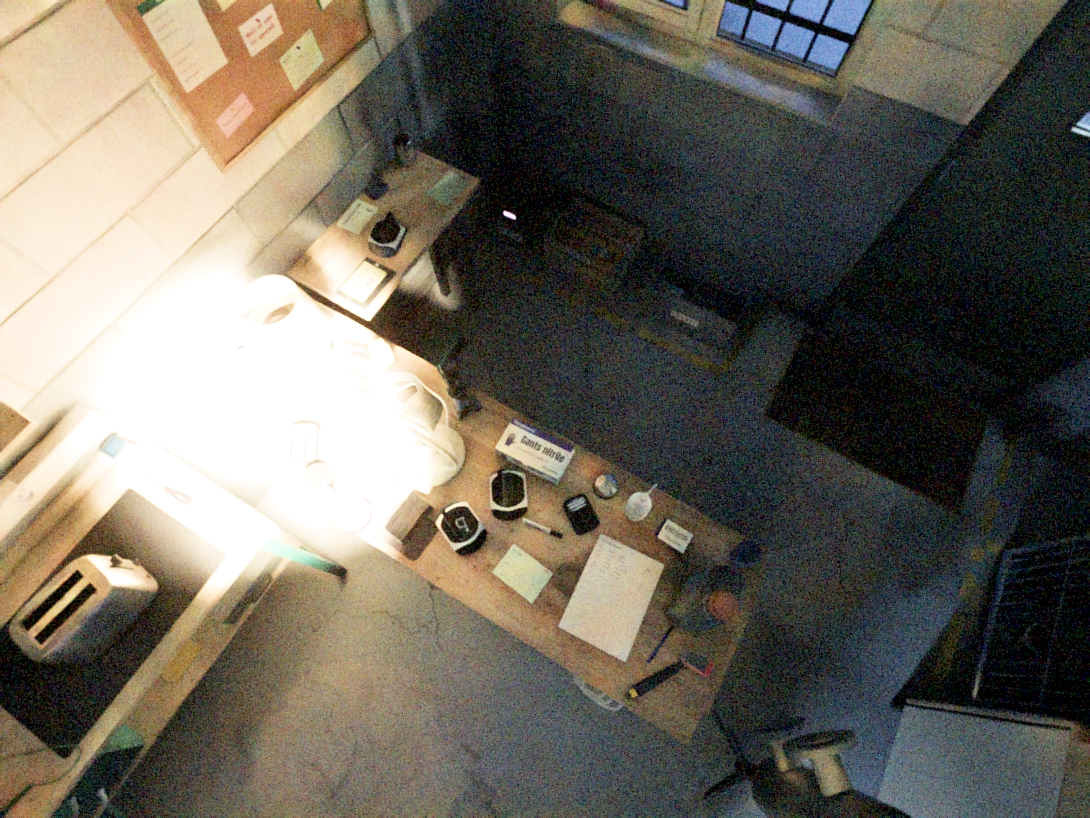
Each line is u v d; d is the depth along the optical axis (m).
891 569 2.554
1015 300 2.326
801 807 1.478
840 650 2.420
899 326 2.751
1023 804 1.561
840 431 2.817
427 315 3.083
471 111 2.676
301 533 2.614
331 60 1.817
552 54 2.521
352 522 1.704
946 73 1.815
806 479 2.720
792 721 1.715
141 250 1.573
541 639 1.603
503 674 2.381
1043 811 1.498
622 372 2.947
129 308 1.625
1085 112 1.710
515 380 2.927
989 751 1.757
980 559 2.572
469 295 2.955
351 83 1.951
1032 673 2.236
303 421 1.866
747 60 2.236
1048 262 2.132
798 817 1.482
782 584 2.528
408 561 1.688
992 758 1.733
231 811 2.189
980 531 2.622
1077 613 2.325
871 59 1.892
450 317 3.078
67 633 1.428
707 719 2.317
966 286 2.390
